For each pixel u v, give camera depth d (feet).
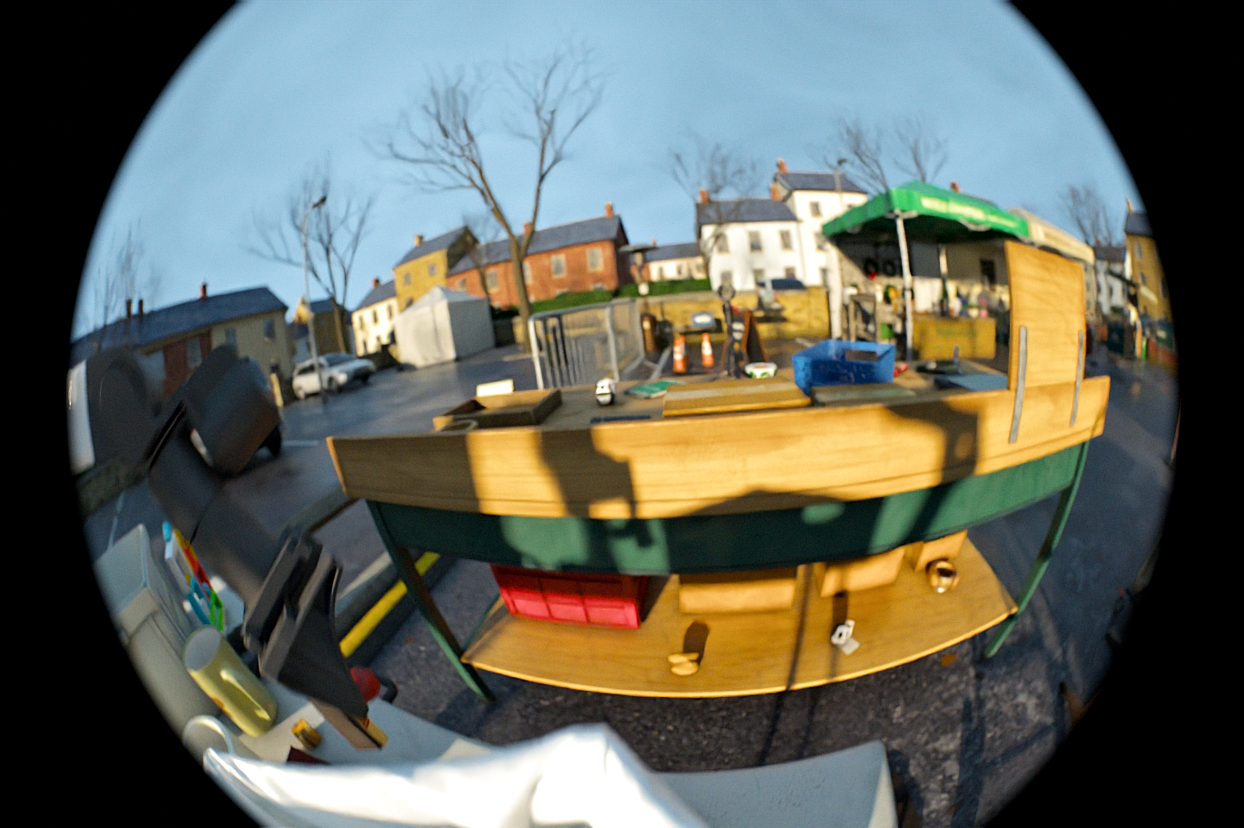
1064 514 1.169
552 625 3.125
